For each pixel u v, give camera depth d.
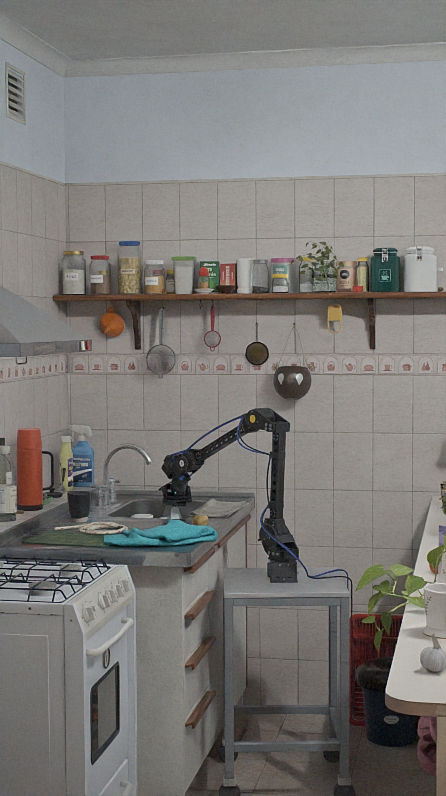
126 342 4.893
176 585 3.713
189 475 4.427
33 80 4.533
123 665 3.552
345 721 3.909
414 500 4.713
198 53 4.703
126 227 4.863
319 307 4.737
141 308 4.872
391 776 4.175
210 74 4.763
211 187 4.788
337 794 3.926
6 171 4.265
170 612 3.722
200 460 4.333
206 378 4.840
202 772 4.221
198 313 4.830
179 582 3.711
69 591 3.278
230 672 3.896
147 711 3.756
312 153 4.706
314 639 4.822
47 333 3.318
